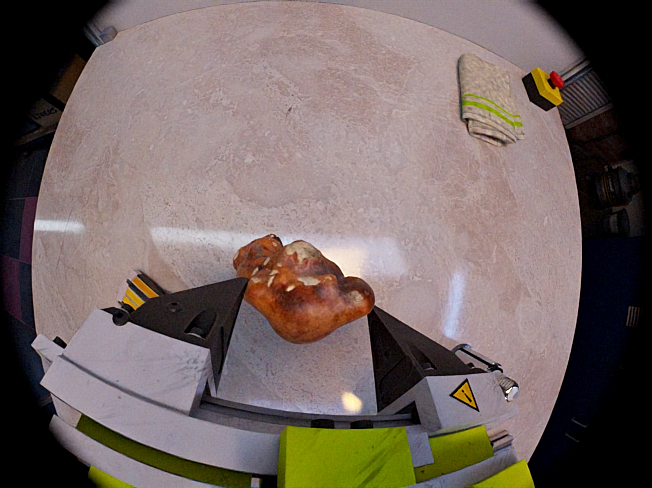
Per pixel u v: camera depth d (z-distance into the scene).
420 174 0.268
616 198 0.889
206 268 0.243
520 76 0.305
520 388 0.273
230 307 0.085
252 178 0.251
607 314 0.634
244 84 0.254
